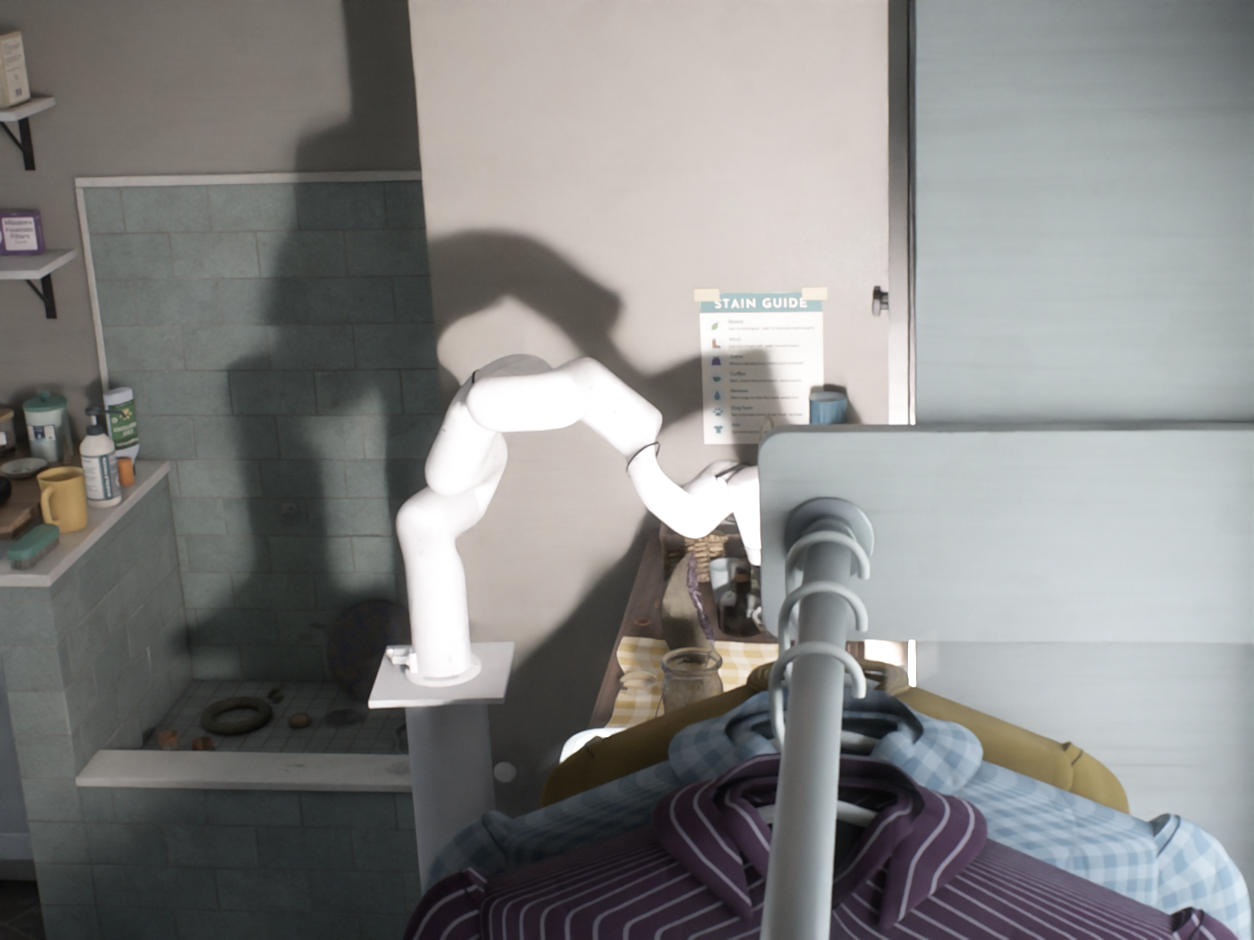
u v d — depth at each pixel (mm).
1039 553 1407
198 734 4515
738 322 3519
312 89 4295
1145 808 1483
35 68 4356
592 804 1338
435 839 3338
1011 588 1418
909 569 1423
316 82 4289
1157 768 1472
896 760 1289
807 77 3367
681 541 3368
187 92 4331
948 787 1290
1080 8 1302
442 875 1375
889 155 1918
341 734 4483
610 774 1433
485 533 3713
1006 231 1356
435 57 3433
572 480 3657
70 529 4175
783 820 1017
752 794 1260
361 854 4091
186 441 4592
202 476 4616
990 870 1204
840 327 3501
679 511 2895
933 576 1423
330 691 4701
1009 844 1305
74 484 4150
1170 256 1348
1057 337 1375
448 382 3624
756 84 3381
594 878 1251
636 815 1325
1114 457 1378
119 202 4422
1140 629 1417
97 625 4222
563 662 3780
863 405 3543
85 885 4198
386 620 4629
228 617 4728
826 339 3511
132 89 4344
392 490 4569
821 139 3398
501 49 3414
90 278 4483
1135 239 1347
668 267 3504
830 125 3388
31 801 4147
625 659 3111
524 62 3417
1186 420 1383
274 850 4113
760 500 1420
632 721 2908
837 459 1403
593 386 2954
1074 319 1370
